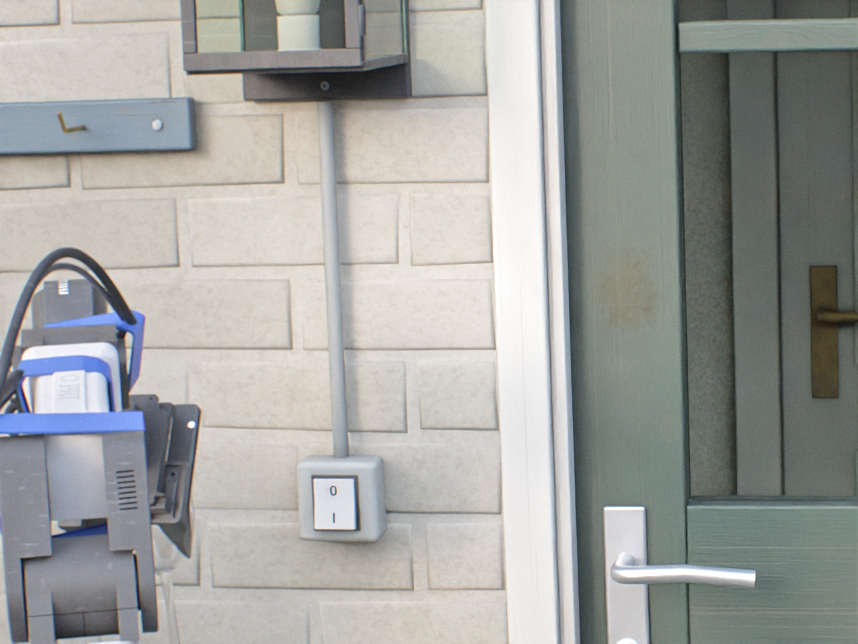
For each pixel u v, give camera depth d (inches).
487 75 78.18
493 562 81.03
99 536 55.13
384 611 81.77
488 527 80.86
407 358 80.23
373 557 81.46
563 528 81.03
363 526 79.65
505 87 78.14
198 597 82.57
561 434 80.46
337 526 79.36
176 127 78.71
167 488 68.65
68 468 55.47
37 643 53.61
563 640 81.72
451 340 79.85
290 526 81.64
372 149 78.99
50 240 80.80
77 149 79.23
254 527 81.78
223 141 79.53
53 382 58.92
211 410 81.23
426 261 79.50
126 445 54.74
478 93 78.34
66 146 79.24
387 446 80.77
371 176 79.16
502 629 81.42
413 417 80.57
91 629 54.55
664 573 79.50
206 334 80.75
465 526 80.95
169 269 80.62
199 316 80.67
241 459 81.43
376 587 81.68
